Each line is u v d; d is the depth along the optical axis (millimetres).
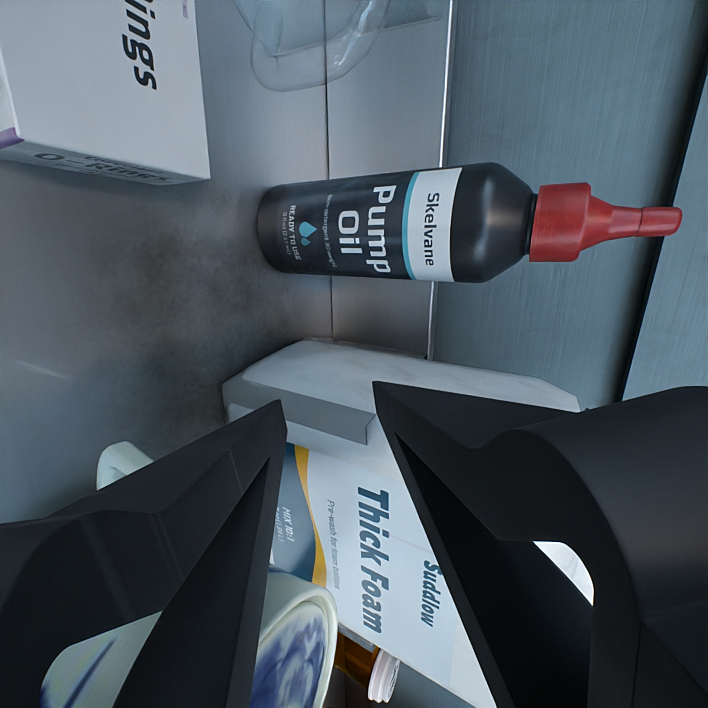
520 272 212
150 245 137
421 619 150
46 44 80
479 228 130
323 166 230
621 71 169
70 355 118
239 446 64
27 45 78
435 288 224
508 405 56
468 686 150
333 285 258
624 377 201
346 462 141
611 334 201
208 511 50
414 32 188
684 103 163
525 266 210
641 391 193
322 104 220
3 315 102
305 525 170
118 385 133
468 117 202
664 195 175
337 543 162
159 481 50
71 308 116
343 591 173
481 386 152
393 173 157
